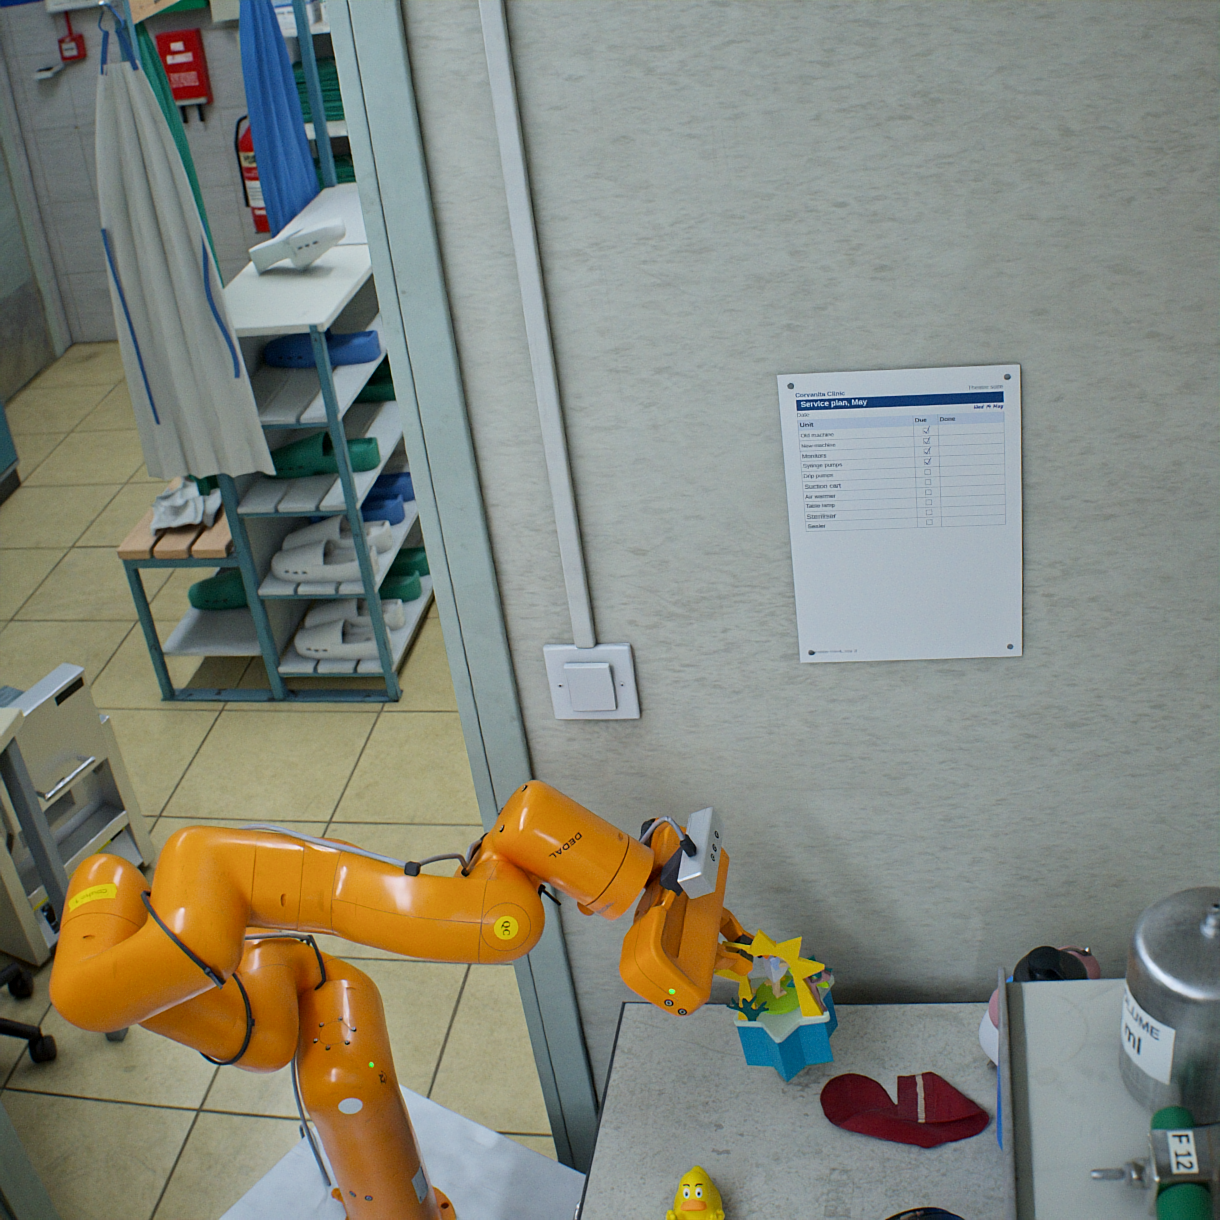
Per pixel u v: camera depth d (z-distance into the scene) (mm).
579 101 1334
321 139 4350
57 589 4572
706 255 1381
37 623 4403
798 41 1288
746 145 1333
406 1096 1828
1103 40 1255
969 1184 1432
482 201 1384
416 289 1415
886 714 1566
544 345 1424
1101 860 1617
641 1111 1563
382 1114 1510
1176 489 1421
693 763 1622
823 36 1284
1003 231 1337
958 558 1474
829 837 1643
